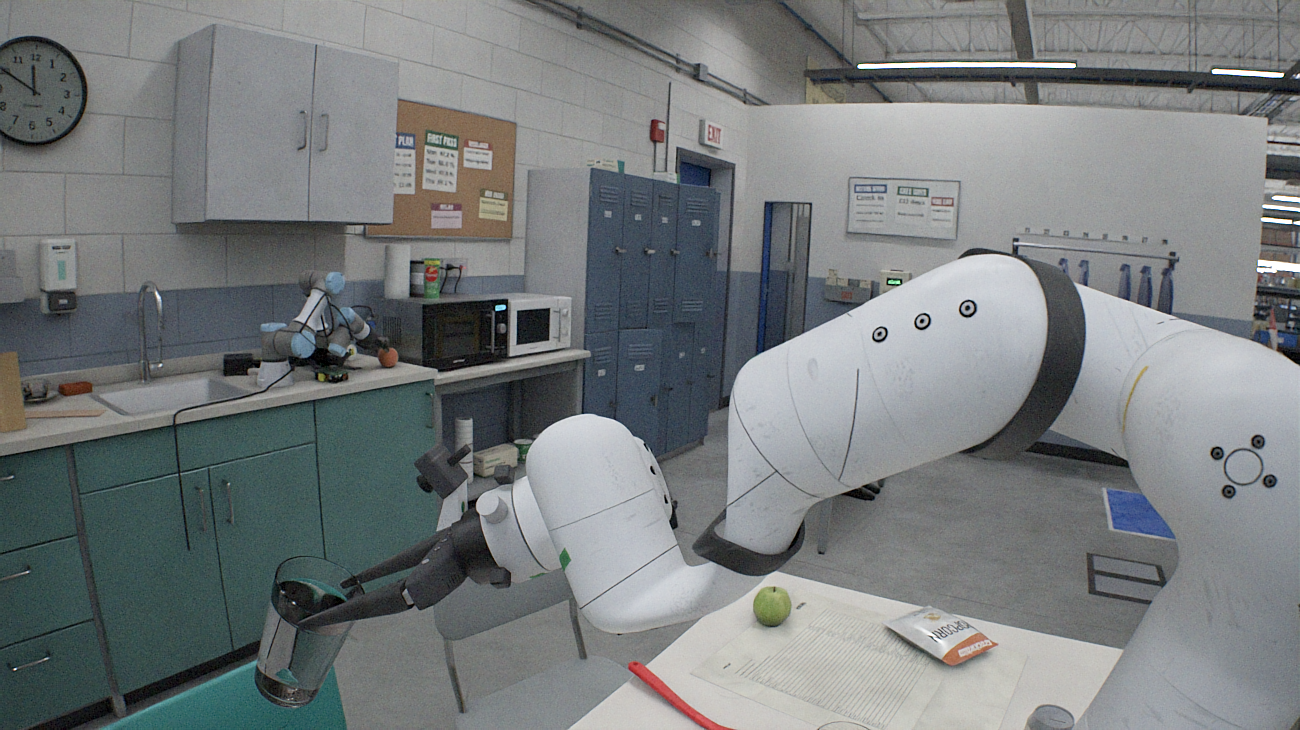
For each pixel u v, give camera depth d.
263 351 2.222
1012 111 5.005
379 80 2.580
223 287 2.459
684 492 4.160
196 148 2.087
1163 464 0.235
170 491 1.828
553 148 4.015
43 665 1.504
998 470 4.744
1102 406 0.348
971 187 5.254
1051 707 0.804
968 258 0.310
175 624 1.853
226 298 2.476
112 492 1.675
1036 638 1.190
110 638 1.674
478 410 3.768
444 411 3.555
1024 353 0.275
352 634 2.385
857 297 5.772
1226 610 0.224
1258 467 0.202
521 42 3.657
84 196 1.960
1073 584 2.953
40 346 1.895
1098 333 0.347
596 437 0.436
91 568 1.631
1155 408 0.243
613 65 4.390
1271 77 4.519
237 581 2.038
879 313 0.320
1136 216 4.620
